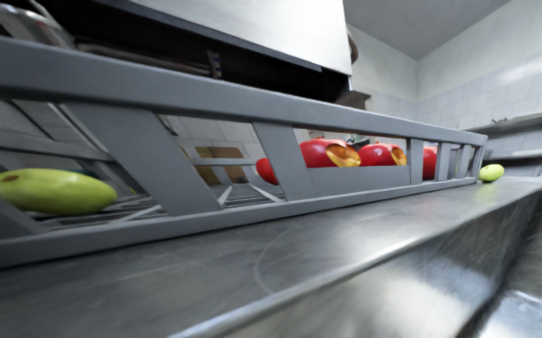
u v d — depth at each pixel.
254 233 0.096
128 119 0.072
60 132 0.329
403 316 0.094
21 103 0.299
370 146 0.209
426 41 1.879
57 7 0.516
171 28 0.644
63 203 0.111
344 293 0.057
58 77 0.059
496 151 2.010
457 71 1.949
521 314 0.306
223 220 0.104
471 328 0.269
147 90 0.071
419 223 0.100
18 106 0.299
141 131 0.075
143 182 0.081
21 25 0.181
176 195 0.089
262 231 0.099
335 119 0.120
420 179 0.210
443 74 2.064
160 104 0.074
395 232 0.087
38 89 0.058
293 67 0.795
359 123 0.132
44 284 0.056
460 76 1.949
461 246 0.112
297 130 1.690
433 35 1.799
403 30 1.715
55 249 0.072
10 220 0.065
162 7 0.319
